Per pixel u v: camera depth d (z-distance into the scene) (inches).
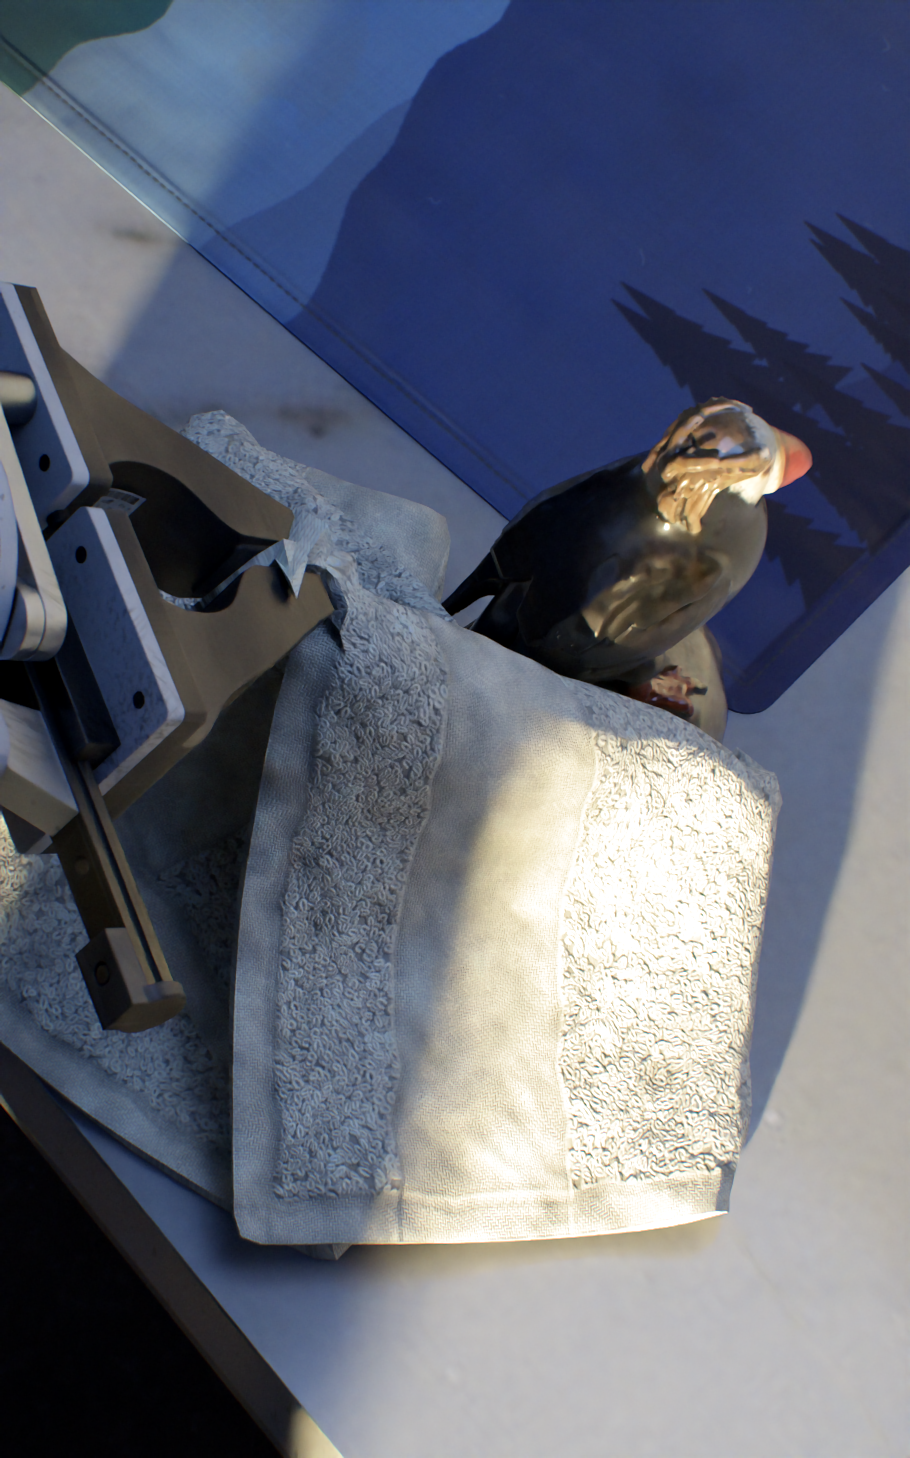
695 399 32.03
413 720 25.69
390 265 32.45
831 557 31.27
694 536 26.99
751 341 32.47
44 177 32.57
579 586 27.20
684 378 32.15
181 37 33.63
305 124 33.24
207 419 29.85
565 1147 27.43
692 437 26.65
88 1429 55.86
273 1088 26.84
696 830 27.65
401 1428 26.54
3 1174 58.00
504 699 26.23
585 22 34.34
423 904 27.01
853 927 29.32
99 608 22.47
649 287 32.67
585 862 27.37
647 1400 26.89
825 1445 26.86
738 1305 27.39
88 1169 27.96
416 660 25.59
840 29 34.69
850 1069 28.60
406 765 25.95
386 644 25.40
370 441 31.40
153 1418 56.08
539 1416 26.72
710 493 26.60
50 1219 57.67
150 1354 56.64
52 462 22.81
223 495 24.67
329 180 32.91
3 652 21.83
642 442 31.70
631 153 33.51
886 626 30.98
